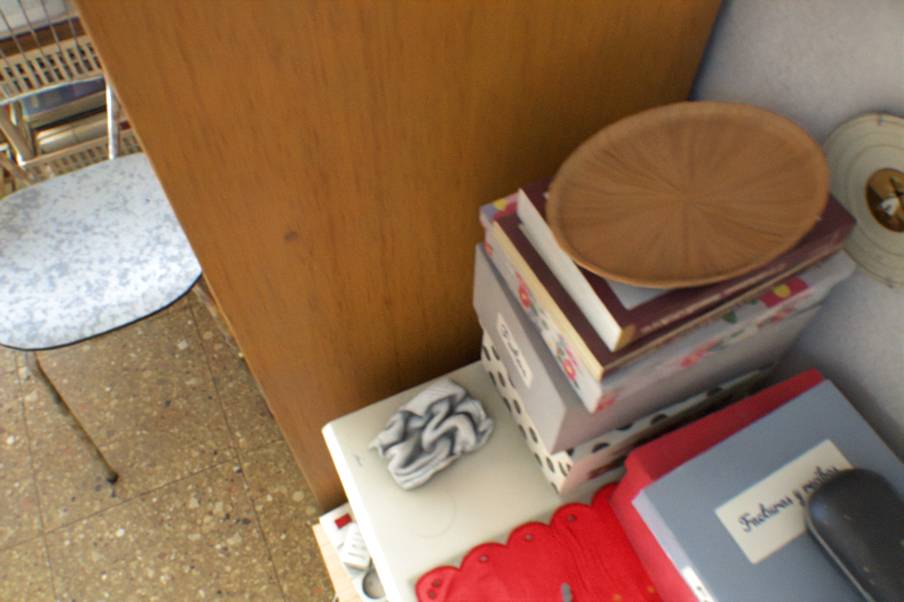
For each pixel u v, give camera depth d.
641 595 0.598
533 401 0.548
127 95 0.393
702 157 0.470
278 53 0.414
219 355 1.618
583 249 0.424
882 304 0.520
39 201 1.264
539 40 0.494
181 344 1.632
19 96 1.198
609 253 0.425
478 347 0.836
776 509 0.486
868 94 0.467
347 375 0.755
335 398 0.784
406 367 0.798
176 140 0.431
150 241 1.215
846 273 0.490
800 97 0.523
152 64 0.385
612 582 0.604
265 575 1.369
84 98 1.470
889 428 0.557
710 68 0.604
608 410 0.520
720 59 0.588
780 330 0.533
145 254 1.202
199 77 0.404
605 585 0.603
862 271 0.527
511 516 0.635
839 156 0.494
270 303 0.600
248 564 1.379
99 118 1.488
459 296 0.725
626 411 0.540
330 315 0.652
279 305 0.607
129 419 1.535
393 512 0.636
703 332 0.457
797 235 0.420
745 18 0.545
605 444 0.565
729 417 0.554
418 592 0.597
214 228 0.503
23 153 1.435
